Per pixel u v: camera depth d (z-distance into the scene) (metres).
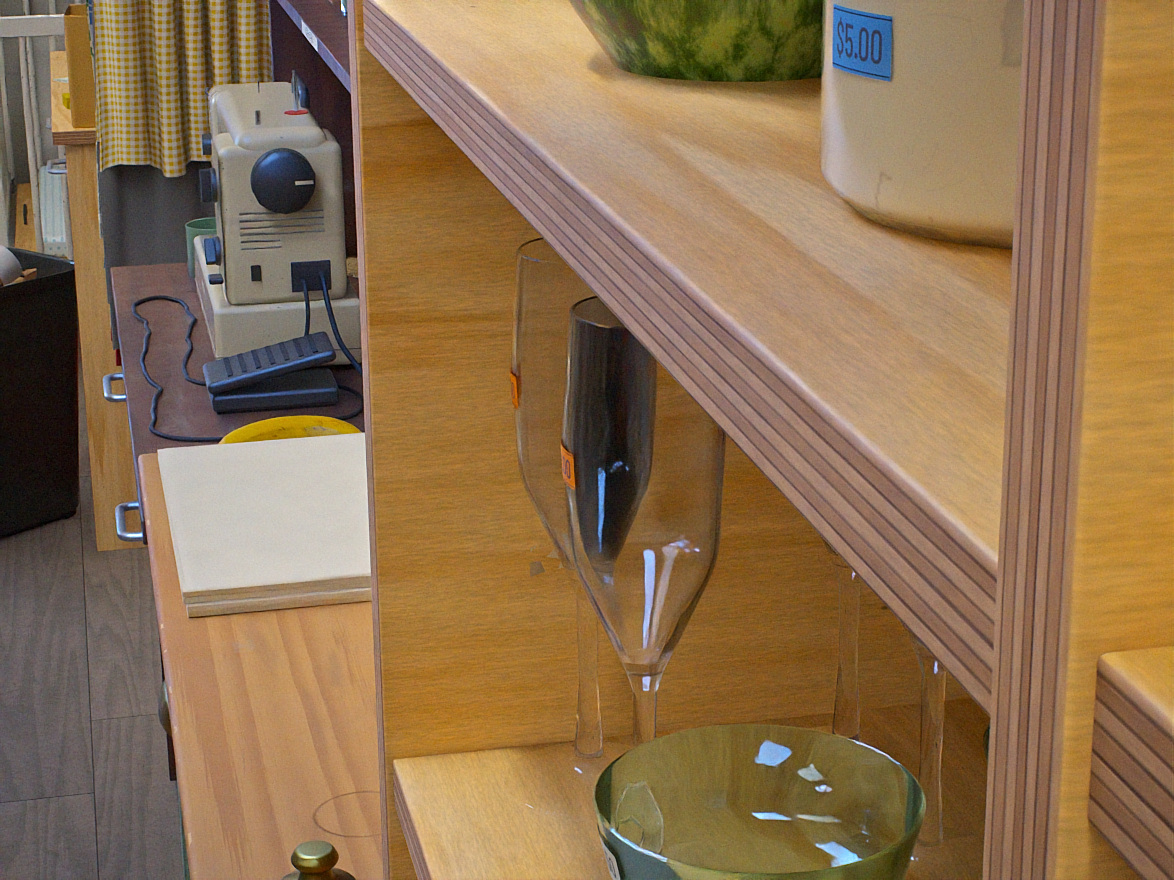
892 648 0.943
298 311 2.643
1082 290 0.238
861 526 0.322
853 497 0.325
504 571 0.895
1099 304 0.237
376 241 0.845
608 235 0.463
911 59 0.422
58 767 3.462
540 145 0.531
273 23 3.118
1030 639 0.258
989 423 0.326
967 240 0.430
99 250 4.169
